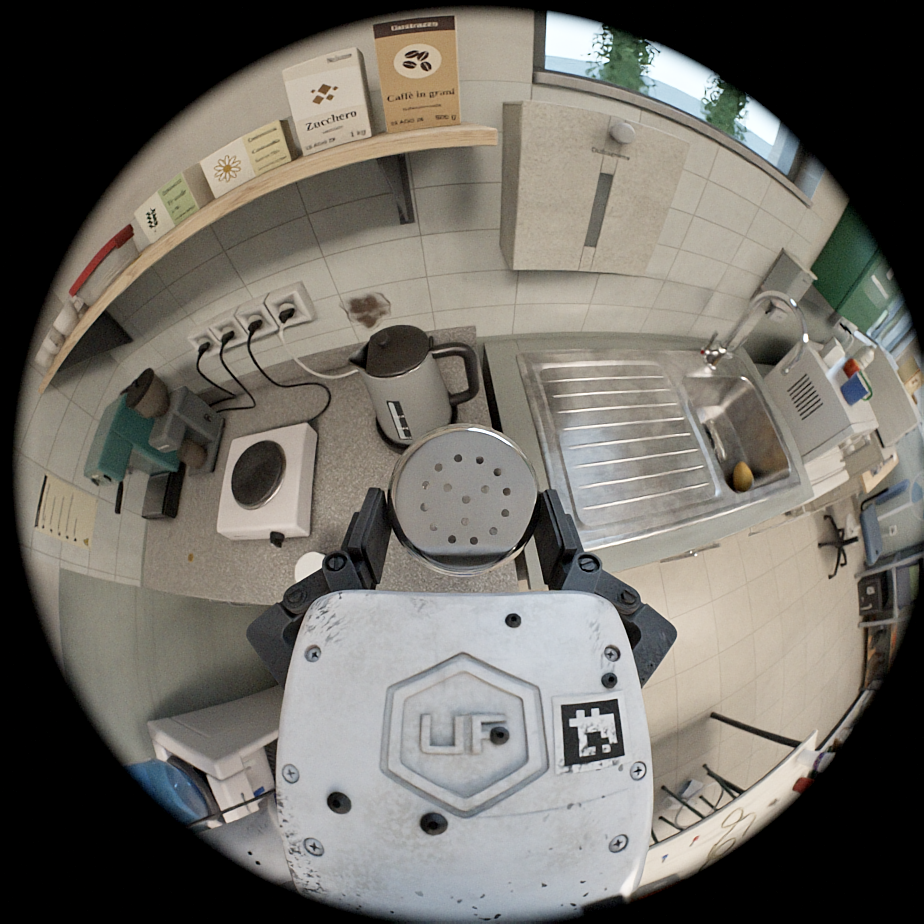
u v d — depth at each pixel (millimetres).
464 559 130
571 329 729
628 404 646
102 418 349
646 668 77
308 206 338
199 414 542
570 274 564
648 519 530
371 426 630
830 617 979
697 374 683
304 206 336
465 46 116
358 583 97
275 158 179
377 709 52
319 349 670
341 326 621
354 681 58
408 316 636
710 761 782
